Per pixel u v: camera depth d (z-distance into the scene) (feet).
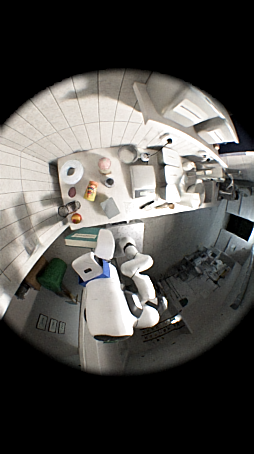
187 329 2.487
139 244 3.058
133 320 0.336
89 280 0.482
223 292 3.631
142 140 1.241
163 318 5.776
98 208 1.962
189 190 2.064
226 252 8.596
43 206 1.287
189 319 3.362
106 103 0.321
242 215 5.203
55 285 3.390
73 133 0.725
